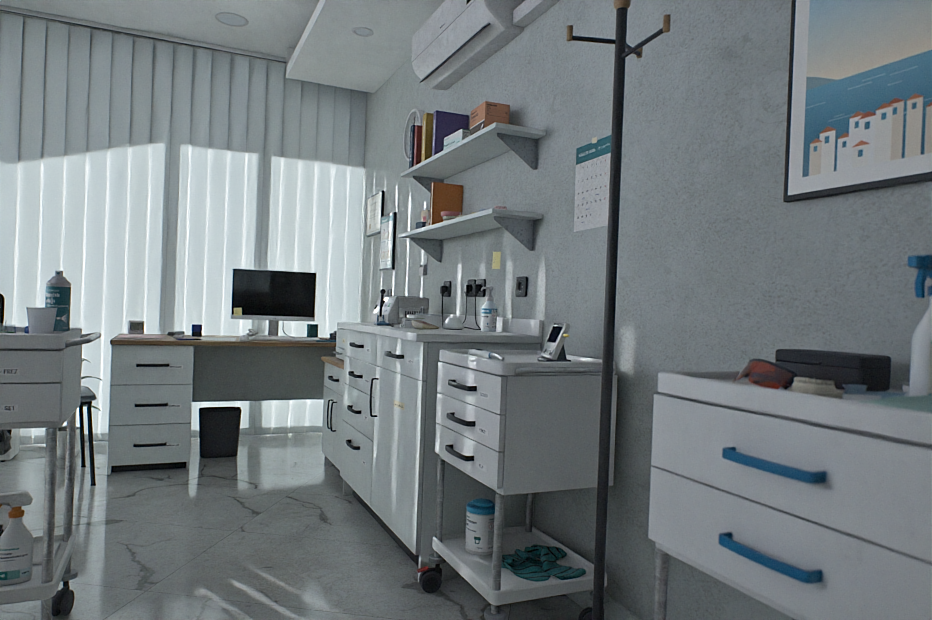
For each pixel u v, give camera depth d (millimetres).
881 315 1300
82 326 4204
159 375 3631
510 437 1839
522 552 2104
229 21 4086
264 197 4641
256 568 2386
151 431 3621
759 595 1027
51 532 1672
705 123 1752
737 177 1646
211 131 4489
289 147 4699
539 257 2524
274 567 2401
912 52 1242
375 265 4573
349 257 4895
